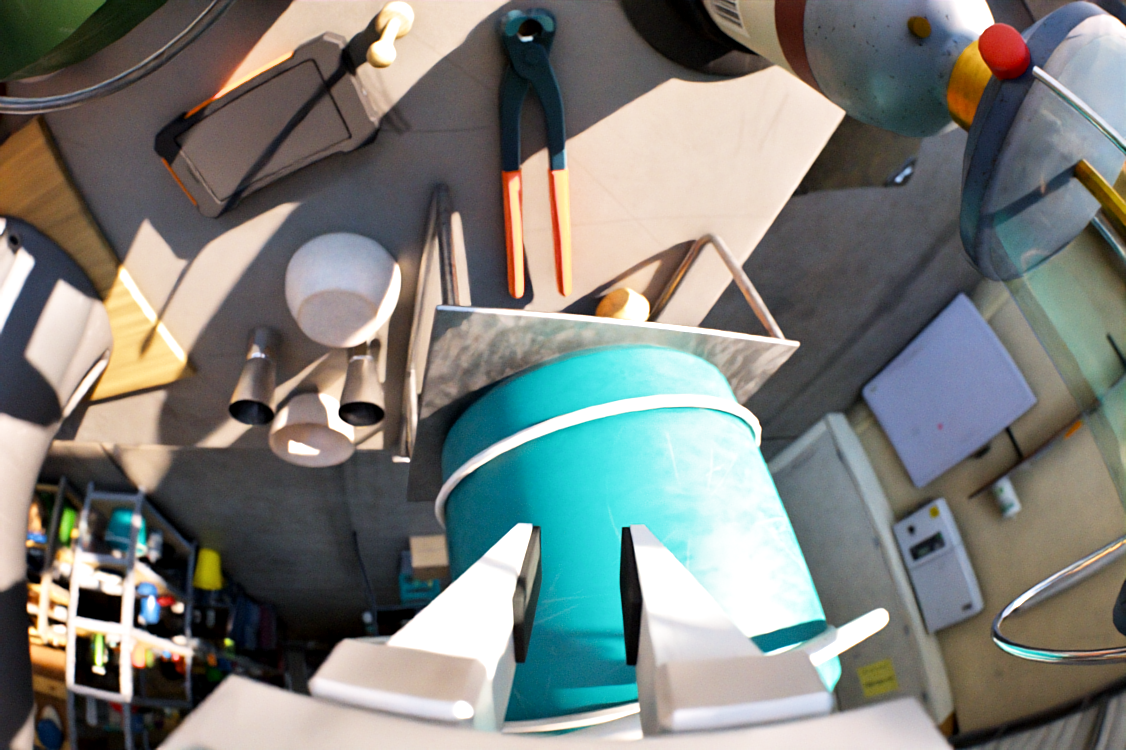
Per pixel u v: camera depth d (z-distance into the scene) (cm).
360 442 59.3
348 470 215.5
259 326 39.2
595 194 35.5
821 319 184.0
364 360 41.3
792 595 20.0
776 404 244.5
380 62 15.3
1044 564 136.8
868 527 236.4
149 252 29.0
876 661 213.1
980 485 183.1
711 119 30.7
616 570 19.9
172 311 34.6
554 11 22.7
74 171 20.5
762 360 32.3
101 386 37.6
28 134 15.4
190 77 19.7
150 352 36.3
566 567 20.7
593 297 45.5
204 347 39.3
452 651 6.0
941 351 198.6
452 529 27.7
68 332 25.8
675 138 31.9
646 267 43.2
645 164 33.6
